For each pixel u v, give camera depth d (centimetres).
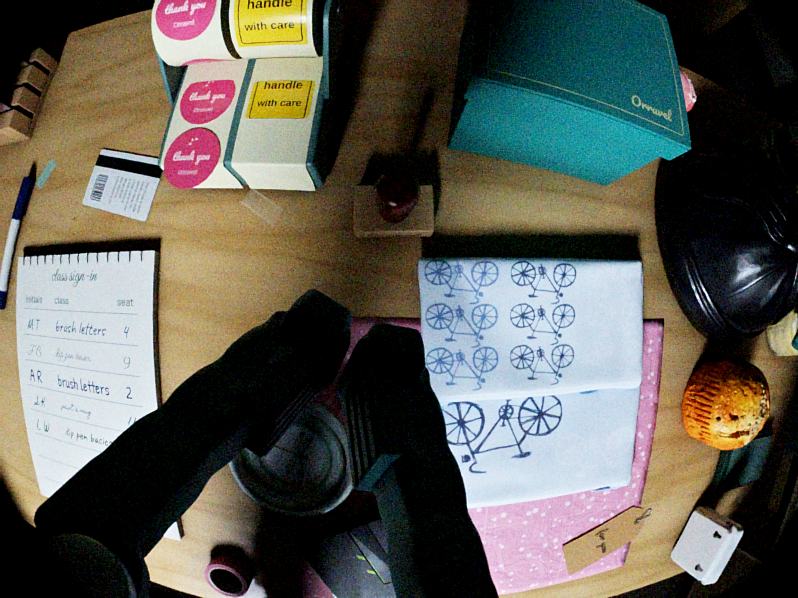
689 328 30.0
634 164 24.4
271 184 26.1
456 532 7.1
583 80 18.5
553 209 29.3
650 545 28.8
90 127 26.4
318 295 10.3
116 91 26.7
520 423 27.5
